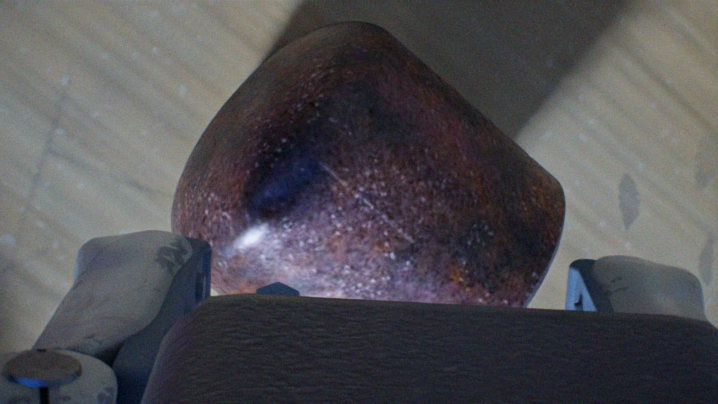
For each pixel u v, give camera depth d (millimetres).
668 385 53
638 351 56
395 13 211
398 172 177
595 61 220
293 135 175
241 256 178
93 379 124
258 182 175
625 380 54
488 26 215
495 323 58
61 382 123
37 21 200
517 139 220
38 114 202
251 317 58
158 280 148
